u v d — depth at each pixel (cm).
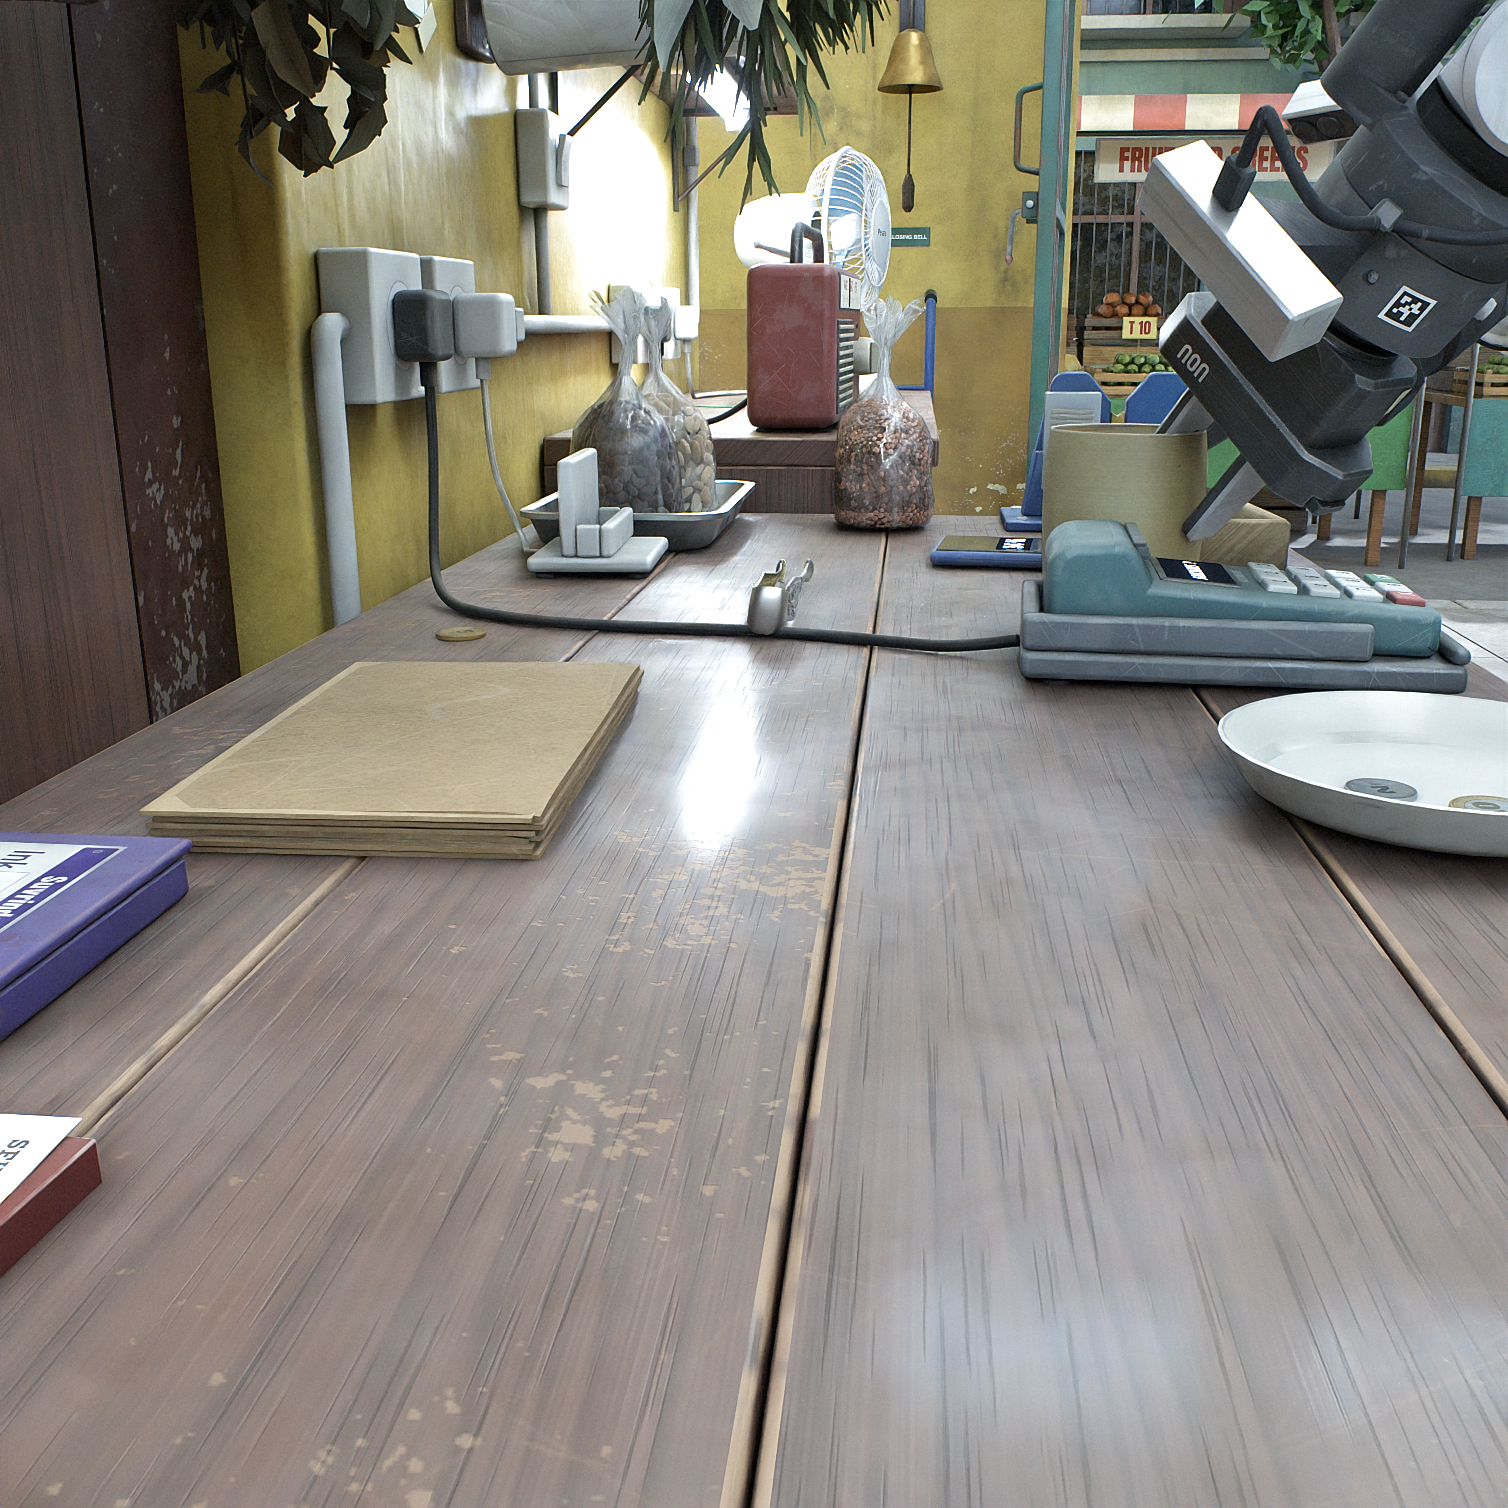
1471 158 54.6
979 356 363.1
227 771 47.4
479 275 108.4
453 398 103.2
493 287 112.1
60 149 63.0
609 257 153.8
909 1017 33.6
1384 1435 20.7
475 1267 24.7
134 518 70.3
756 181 357.1
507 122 114.4
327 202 80.0
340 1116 29.4
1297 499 65.1
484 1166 27.7
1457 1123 28.9
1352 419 63.0
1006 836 45.4
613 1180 27.2
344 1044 32.4
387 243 89.3
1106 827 46.1
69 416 64.5
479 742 50.2
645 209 173.1
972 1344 22.8
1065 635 62.9
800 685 64.2
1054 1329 23.1
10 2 59.0
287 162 74.7
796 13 58.3
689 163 198.9
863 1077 30.9
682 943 37.6
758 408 127.9
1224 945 37.3
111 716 68.8
